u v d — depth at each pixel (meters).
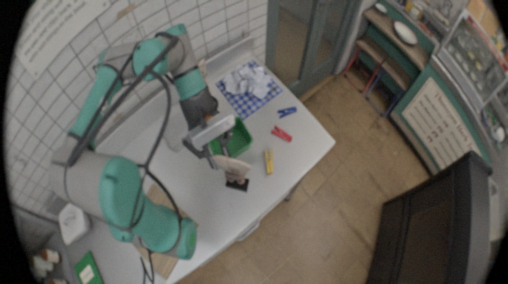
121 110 0.568
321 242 1.293
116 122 0.578
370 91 1.902
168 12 0.476
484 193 0.452
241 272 1.197
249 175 0.616
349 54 1.822
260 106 0.722
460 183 0.566
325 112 1.760
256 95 0.719
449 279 0.401
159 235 0.284
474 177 0.493
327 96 1.839
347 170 1.530
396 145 1.636
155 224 0.266
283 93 0.752
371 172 1.522
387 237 1.126
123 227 0.175
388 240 1.096
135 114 0.597
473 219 0.411
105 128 0.550
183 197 0.577
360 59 1.997
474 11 0.541
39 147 0.319
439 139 1.211
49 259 0.359
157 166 0.615
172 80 0.393
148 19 0.444
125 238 0.319
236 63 0.812
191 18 0.550
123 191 0.171
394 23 1.203
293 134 0.680
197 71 0.385
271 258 1.246
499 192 0.824
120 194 0.165
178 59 0.321
